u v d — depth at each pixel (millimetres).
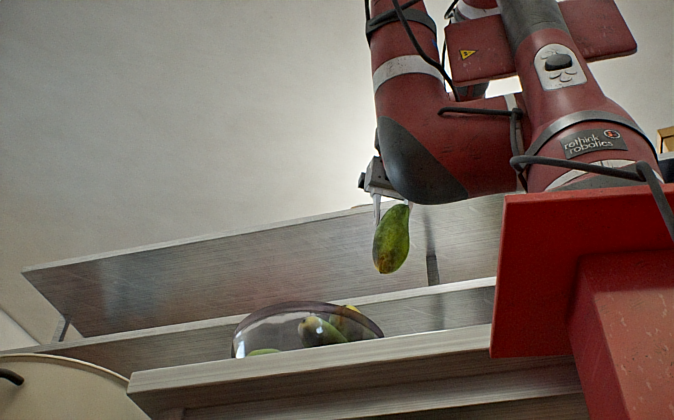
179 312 2027
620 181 601
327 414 903
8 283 4057
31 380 1114
